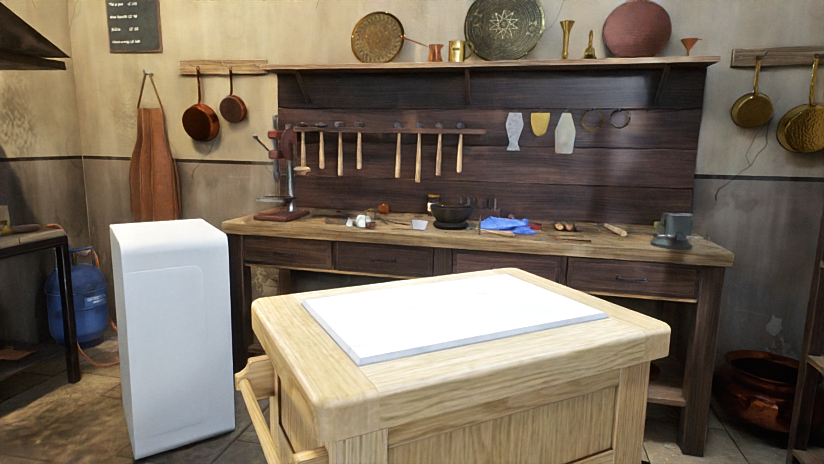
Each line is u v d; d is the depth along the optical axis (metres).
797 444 1.998
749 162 2.458
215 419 2.146
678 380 2.312
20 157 2.941
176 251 1.962
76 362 2.660
